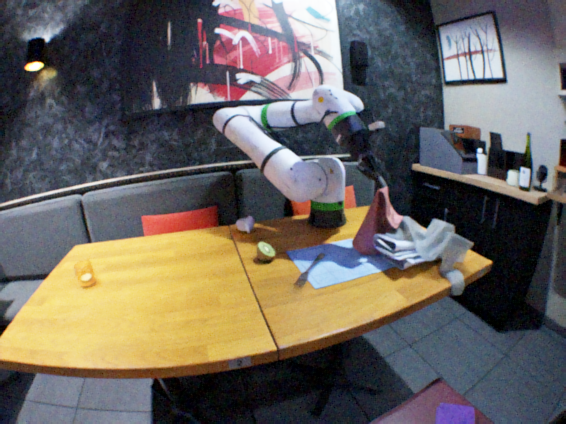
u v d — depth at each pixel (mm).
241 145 923
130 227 1204
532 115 983
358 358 1199
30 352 313
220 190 1293
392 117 1646
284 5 1198
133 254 812
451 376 925
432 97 1703
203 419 816
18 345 317
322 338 448
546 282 996
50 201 1034
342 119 704
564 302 830
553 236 955
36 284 1045
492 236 1163
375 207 729
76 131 1109
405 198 1873
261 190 1354
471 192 1297
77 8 845
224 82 1265
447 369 977
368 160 710
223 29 1164
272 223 1060
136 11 974
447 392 488
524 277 1010
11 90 845
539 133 966
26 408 604
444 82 1642
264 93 1343
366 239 737
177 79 1187
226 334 463
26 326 382
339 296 566
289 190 817
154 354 396
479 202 1244
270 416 899
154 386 970
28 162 1034
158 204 1220
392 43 1482
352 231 934
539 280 1056
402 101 1634
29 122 968
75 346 372
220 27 1155
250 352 417
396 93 1603
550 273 969
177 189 1229
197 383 1074
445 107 1748
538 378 651
